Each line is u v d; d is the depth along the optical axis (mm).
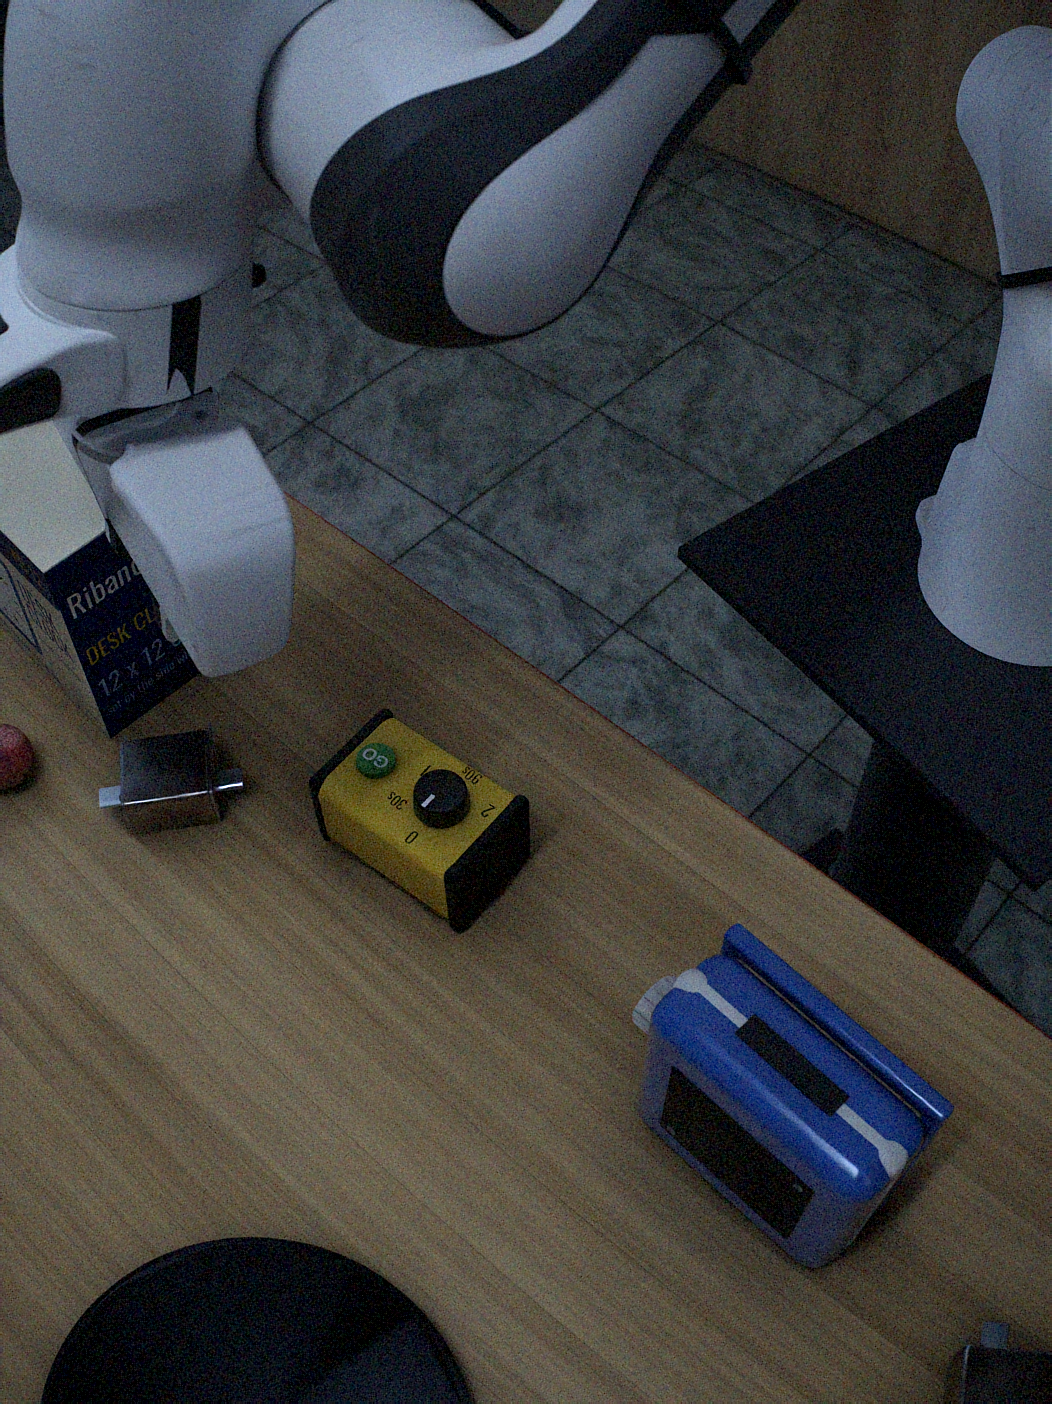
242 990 707
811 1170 527
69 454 742
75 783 786
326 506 2209
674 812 765
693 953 714
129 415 542
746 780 1879
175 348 482
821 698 1958
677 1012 561
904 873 1139
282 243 2664
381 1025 694
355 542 896
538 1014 696
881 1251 614
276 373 2414
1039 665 900
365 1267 610
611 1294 609
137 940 725
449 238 397
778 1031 553
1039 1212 620
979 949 1714
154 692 810
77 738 806
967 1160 639
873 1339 588
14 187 2874
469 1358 592
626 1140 655
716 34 390
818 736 1919
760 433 2289
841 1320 595
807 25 2444
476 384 2377
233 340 504
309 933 727
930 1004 691
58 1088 674
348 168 402
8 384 464
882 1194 536
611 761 787
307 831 764
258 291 2567
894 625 925
